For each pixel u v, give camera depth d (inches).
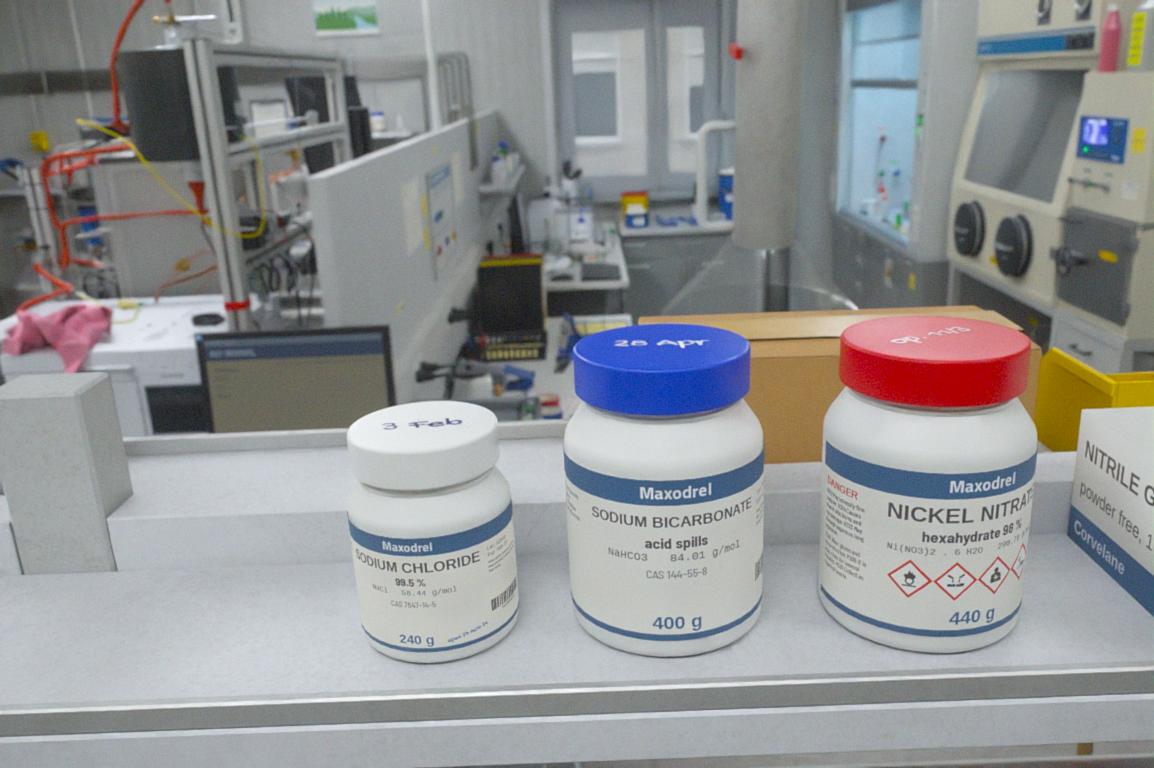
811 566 19.30
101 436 20.18
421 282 127.48
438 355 139.09
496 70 250.19
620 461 15.51
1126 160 122.33
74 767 15.34
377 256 101.39
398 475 15.62
